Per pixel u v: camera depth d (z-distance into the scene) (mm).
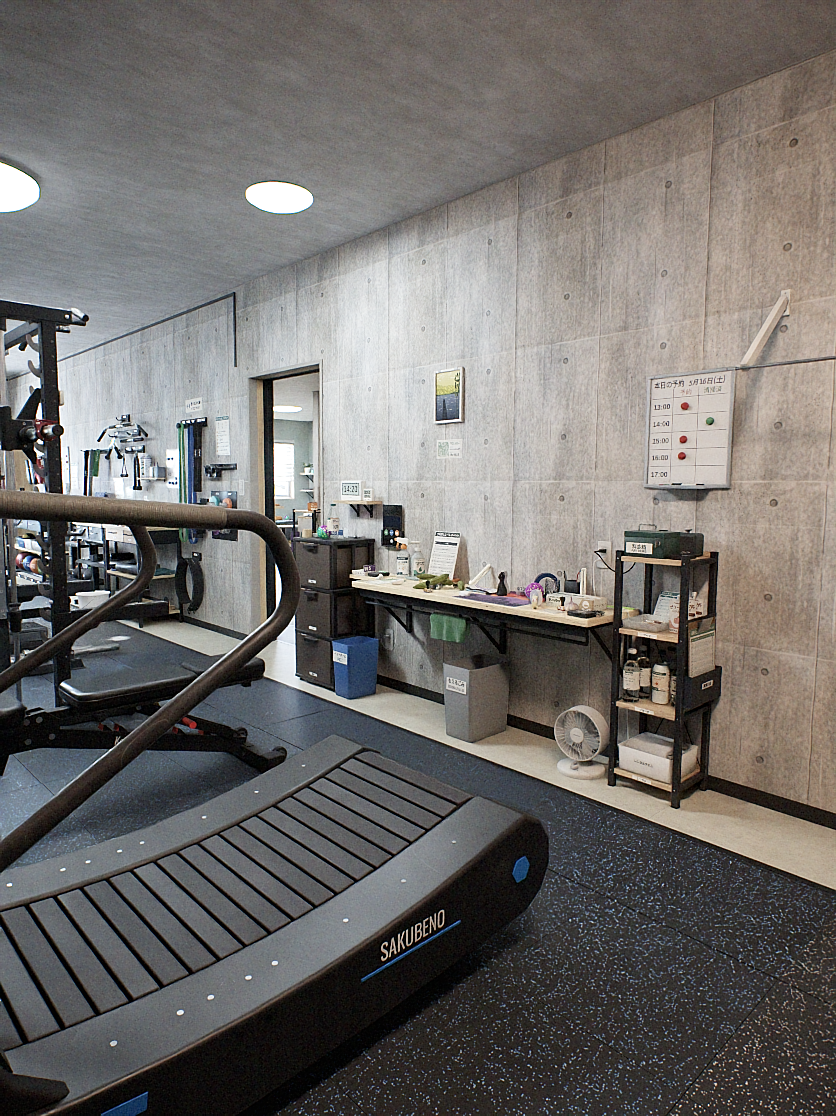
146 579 1857
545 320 3338
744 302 2679
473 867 1704
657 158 2890
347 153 3190
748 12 2228
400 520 4137
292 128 2969
